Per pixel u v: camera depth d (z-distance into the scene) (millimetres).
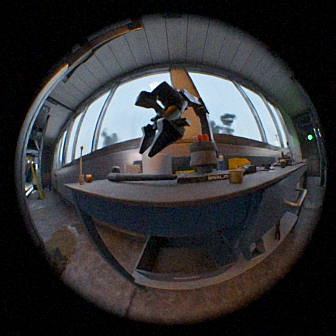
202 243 458
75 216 665
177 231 87
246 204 81
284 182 52
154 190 107
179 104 174
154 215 90
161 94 148
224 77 790
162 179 148
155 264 274
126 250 503
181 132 158
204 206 86
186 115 727
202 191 84
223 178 142
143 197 76
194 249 409
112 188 114
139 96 116
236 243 76
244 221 80
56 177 1121
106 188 110
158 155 362
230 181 106
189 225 87
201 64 710
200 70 788
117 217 94
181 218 88
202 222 86
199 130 717
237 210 82
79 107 1001
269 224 54
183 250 417
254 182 72
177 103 171
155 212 90
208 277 119
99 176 800
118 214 93
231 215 82
